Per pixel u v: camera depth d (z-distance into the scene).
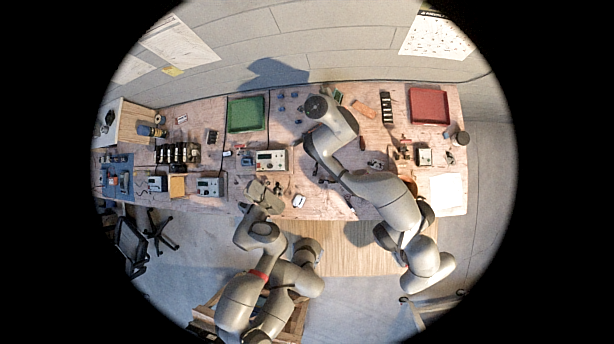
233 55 0.625
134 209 2.079
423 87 0.806
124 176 1.078
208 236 1.840
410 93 0.788
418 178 0.802
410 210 0.444
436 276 0.562
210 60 0.635
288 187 0.905
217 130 0.984
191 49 0.542
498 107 0.984
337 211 0.862
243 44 0.564
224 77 0.792
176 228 1.924
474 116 1.277
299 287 0.651
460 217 1.422
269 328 0.492
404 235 0.507
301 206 0.882
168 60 0.577
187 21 0.402
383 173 0.491
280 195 0.908
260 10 0.410
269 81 0.872
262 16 0.436
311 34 0.531
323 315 1.602
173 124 1.046
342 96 0.867
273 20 0.457
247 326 0.429
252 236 0.611
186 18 0.388
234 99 0.973
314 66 0.742
